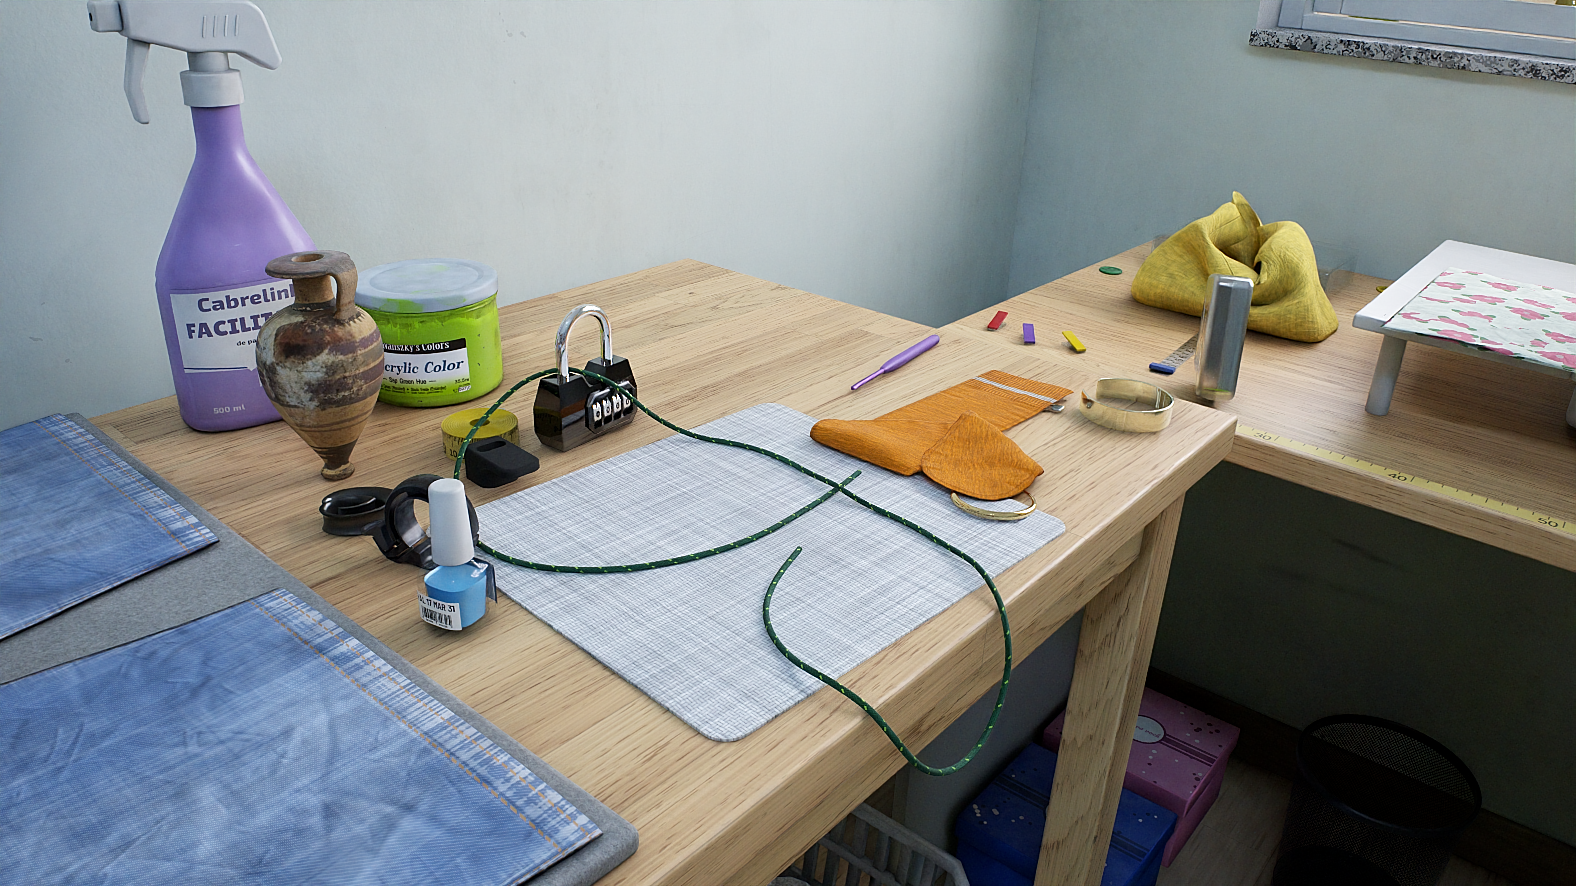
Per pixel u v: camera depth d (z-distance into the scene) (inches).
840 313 37.47
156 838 14.23
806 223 49.40
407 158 33.40
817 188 49.27
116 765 15.44
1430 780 58.11
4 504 22.04
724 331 35.34
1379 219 51.77
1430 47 48.07
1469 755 56.36
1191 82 55.52
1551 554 28.68
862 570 22.37
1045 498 25.70
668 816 16.04
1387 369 34.71
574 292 38.44
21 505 22.03
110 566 20.19
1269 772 63.76
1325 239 53.64
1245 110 54.25
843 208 51.19
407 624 20.11
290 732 16.28
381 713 16.73
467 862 14.21
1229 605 62.85
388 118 32.52
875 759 21.82
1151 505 26.86
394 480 25.20
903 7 50.18
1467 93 47.84
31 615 18.72
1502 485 30.94
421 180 34.00
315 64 30.31
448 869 14.09
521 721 17.81
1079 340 40.78
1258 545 60.64
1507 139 47.37
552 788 15.79
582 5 36.65
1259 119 53.95
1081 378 32.84
